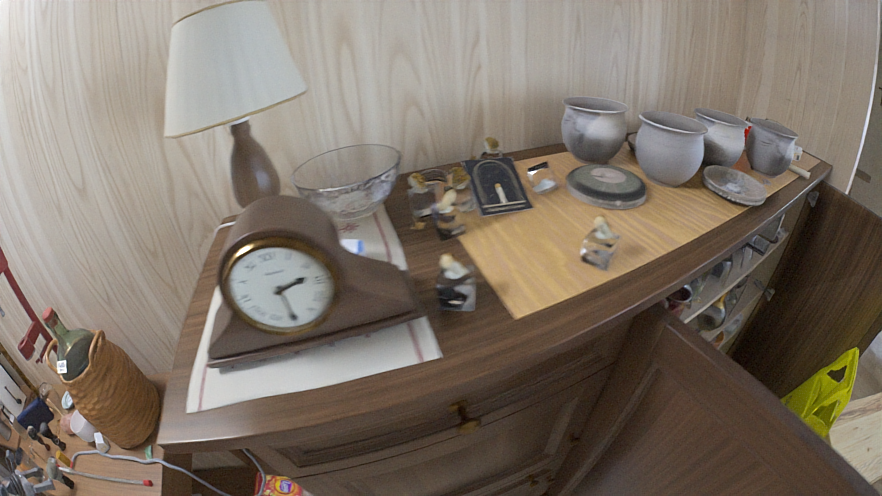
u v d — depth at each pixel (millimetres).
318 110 609
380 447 373
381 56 608
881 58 1423
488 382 321
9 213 275
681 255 442
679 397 408
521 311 377
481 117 755
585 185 585
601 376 518
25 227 325
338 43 563
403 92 661
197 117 306
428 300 402
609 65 817
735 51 1005
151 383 614
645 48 834
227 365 293
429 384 302
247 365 307
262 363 312
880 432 431
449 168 742
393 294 350
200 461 932
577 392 510
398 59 624
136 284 568
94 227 461
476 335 353
